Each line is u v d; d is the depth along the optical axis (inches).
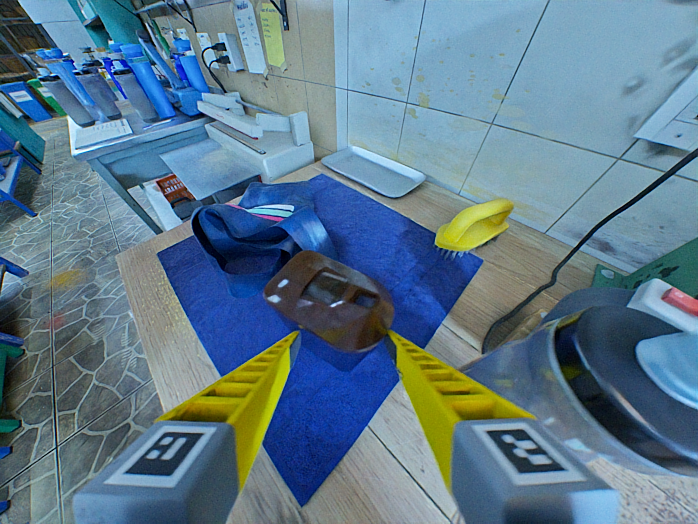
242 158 30.47
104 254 60.46
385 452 8.03
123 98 49.81
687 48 8.29
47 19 79.43
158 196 67.96
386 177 21.23
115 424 34.33
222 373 9.80
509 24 11.73
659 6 8.25
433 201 18.61
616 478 7.22
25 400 36.40
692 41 8.15
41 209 76.77
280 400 9.08
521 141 14.46
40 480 29.58
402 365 4.81
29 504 27.90
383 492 7.29
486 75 13.81
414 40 15.57
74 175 94.21
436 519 6.81
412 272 13.46
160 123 34.43
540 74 12.00
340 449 7.97
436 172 20.53
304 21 21.17
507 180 16.46
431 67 15.82
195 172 28.12
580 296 7.56
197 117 36.41
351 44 19.18
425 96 17.29
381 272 13.51
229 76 38.36
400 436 8.34
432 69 15.86
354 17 17.60
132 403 36.38
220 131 32.74
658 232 11.89
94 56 92.84
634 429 2.78
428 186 20.20
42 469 30.39
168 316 11.90
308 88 26.22
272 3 20.95
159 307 12.27
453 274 13.30
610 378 3.08
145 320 11.74
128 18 52.62
